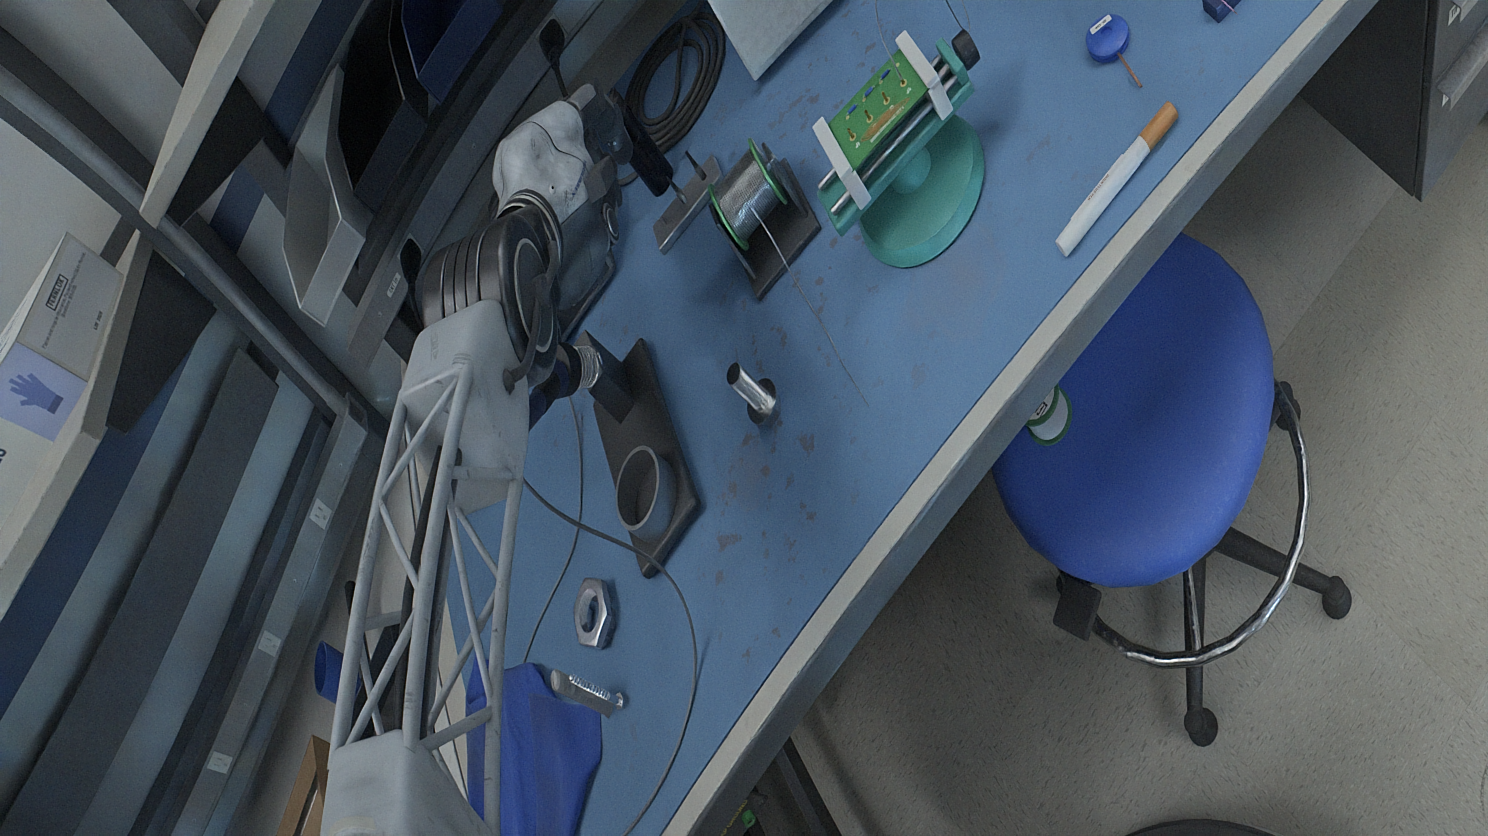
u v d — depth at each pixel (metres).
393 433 0.165
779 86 0.678
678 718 0.413
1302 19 0.751
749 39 0.638
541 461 0.468
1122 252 0.634
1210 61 0.722
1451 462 1.498
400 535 0.397
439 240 0.510
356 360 0.380
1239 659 1.309
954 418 0.555
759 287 0.574
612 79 0.670
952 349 0.579
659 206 0.604
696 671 0.433
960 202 0.620
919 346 0.577
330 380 0.320
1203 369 0.917
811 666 0.463
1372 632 1.349
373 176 0.299
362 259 0.366
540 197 0.344
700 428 0.518
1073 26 0.731
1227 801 1.200
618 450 0.479
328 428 0.310
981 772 1.166
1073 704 1.242
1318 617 1.353
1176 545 0.827
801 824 1.056
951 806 1.130
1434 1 1.051
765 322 0.569
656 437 0.492
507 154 0.335
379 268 0.387
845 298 0.588
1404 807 1.219
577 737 0.372
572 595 0.426
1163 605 1.337
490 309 0.245
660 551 0.454
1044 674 1.258
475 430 0.219
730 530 0.487
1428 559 1.413
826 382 0.554
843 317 0.580
